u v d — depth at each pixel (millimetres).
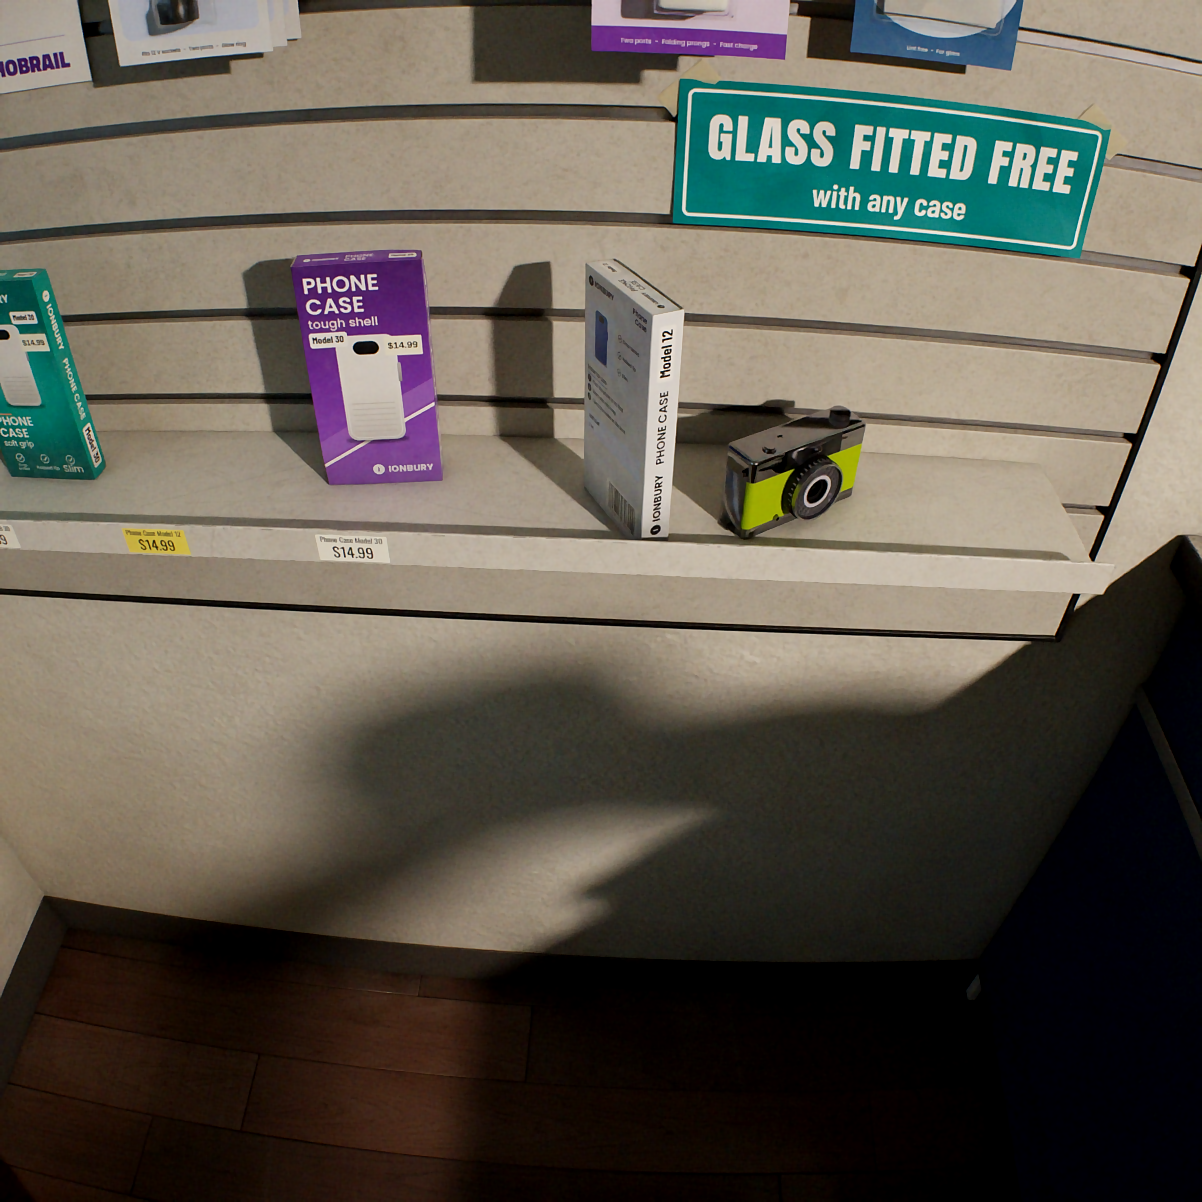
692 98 577
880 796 1070
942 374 699
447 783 1089
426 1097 1271
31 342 628
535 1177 1187
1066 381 693
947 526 674
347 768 1083
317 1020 1355
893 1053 1322
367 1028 1350
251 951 1419
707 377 714
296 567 859
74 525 633
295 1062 1300
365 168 618
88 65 564
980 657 917
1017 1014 1154
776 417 735
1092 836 1011
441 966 1397
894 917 1251
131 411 754
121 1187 1128
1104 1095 894
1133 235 611
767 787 1065
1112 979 921
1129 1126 831
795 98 573
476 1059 1320
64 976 1373
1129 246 617
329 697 1003
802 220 626
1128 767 944
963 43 514
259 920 1351
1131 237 612
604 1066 1316
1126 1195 807
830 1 531
